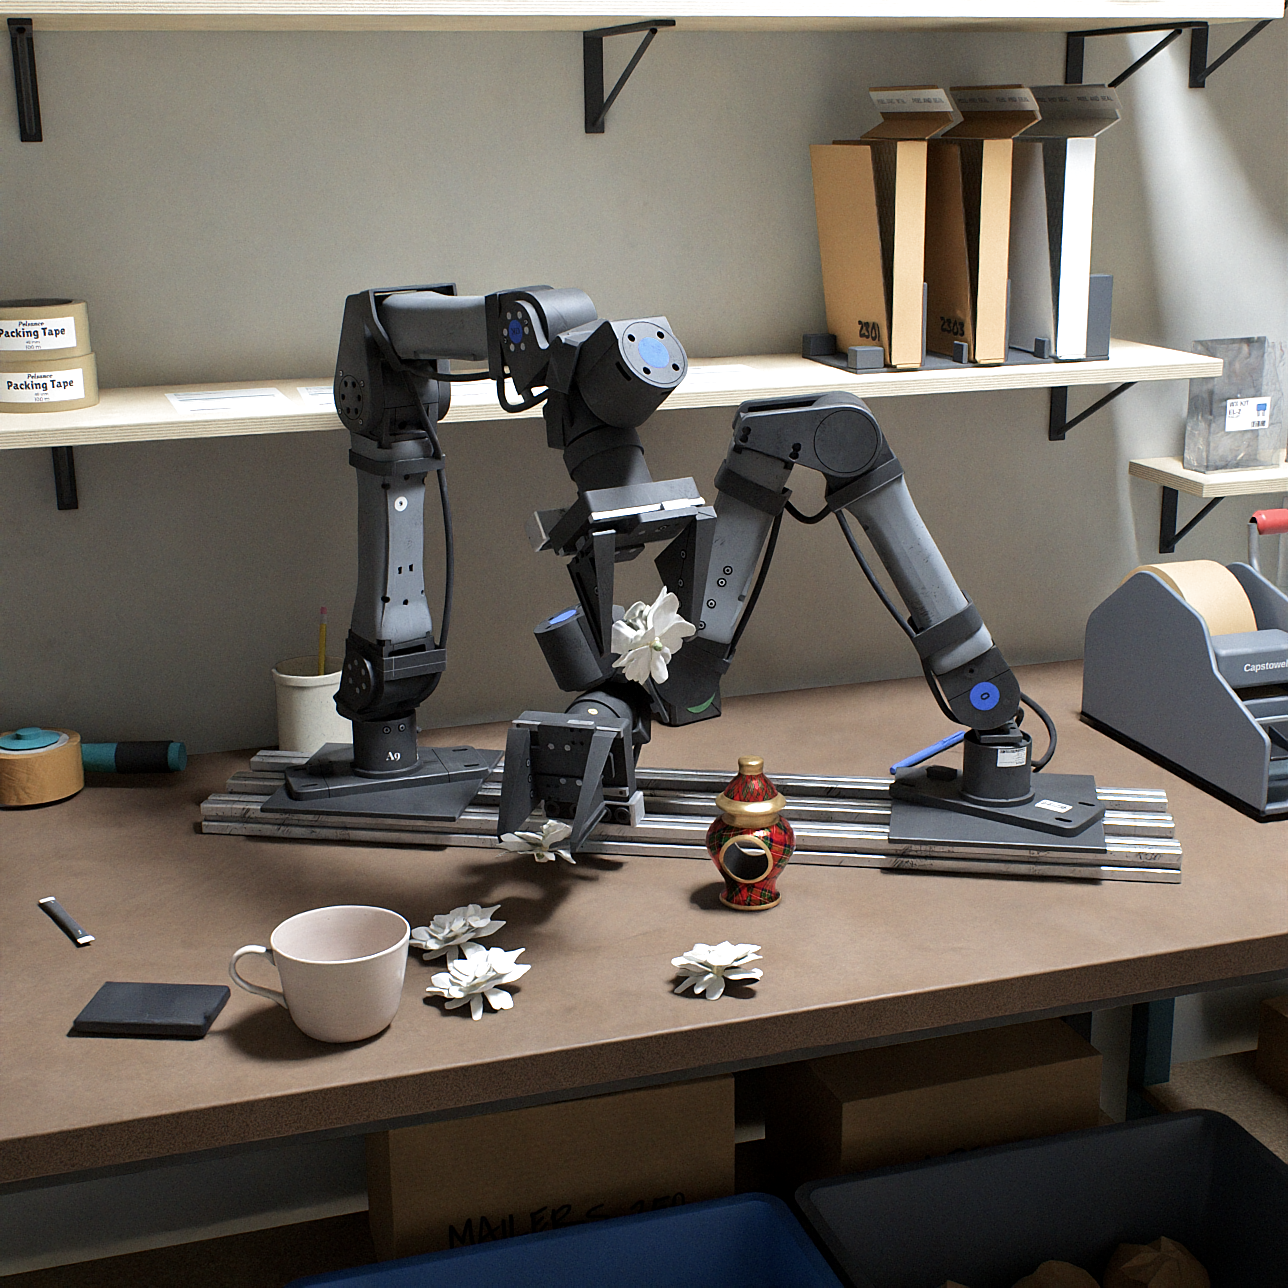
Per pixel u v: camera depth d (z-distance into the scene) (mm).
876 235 1881
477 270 1970
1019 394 2200
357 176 1908
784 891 1622
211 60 1838
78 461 1897
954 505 2212
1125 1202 2014
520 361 1456
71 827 1790
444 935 1490
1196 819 1774
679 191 2014
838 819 1729
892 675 2245
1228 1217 1998
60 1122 1262
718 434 2099
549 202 1974
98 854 1723
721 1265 1878
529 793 1612
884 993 1432
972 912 1575
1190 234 2214
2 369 1719
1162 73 2150
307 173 1892
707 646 1658
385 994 1354
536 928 1554
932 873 1656
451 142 1928
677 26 1855
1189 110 2173
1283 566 2370
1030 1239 1984
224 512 1954
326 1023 1345
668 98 1984
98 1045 1367
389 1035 1376
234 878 1664
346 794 1759
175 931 1557
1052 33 2097
